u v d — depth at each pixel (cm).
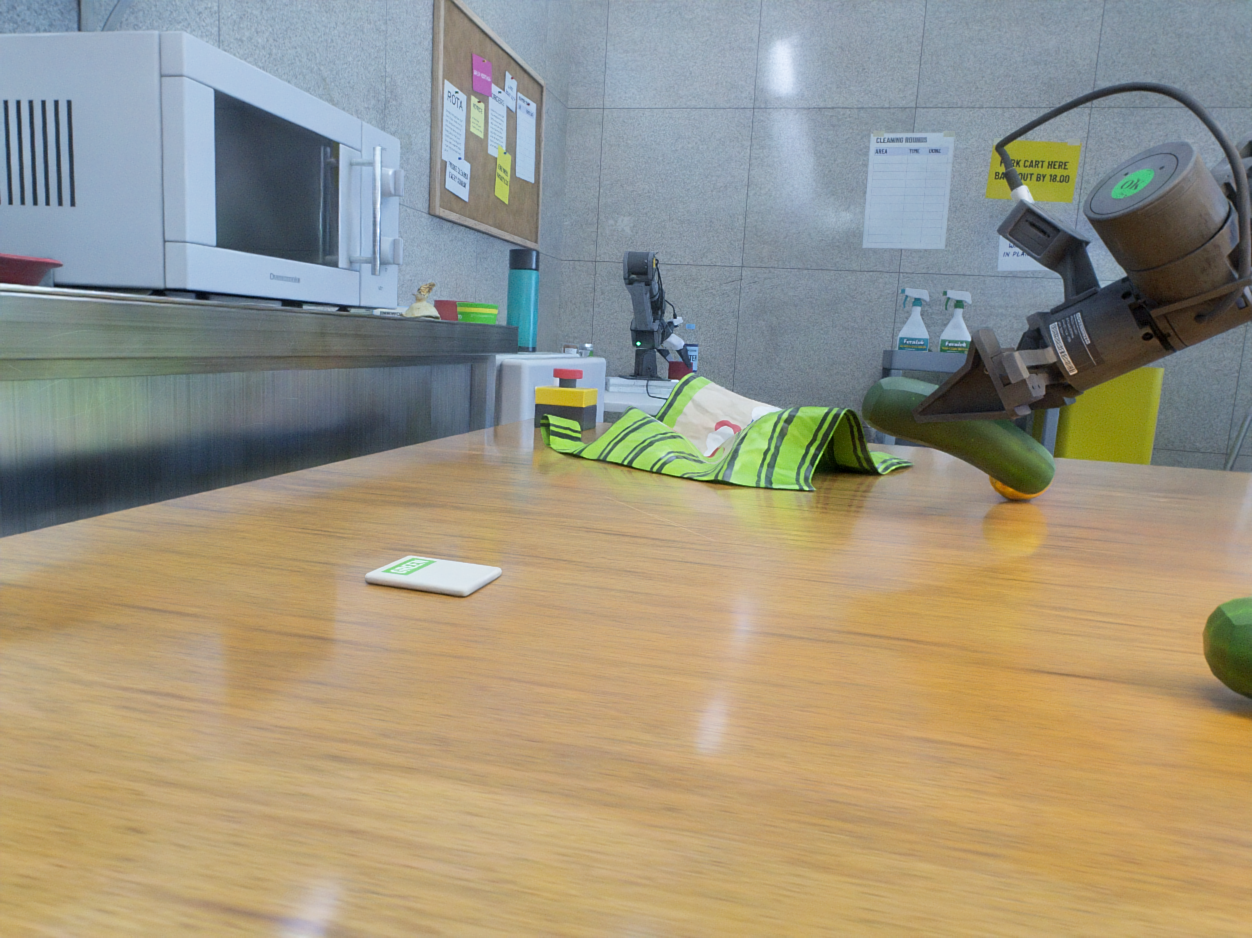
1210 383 312.1
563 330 362.5
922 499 74.8
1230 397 311.3
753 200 338.8
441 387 124.8
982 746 27.7
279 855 20.0
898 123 323.6
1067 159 312.7
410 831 21.2
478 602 39.5
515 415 144.5
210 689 28.7
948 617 41.2
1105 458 279.9
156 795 22.2
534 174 314.1
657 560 48.9
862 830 22.4
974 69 315.6
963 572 50.1
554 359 159.8
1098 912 19.6
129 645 32.1
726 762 25.6
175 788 22.6
